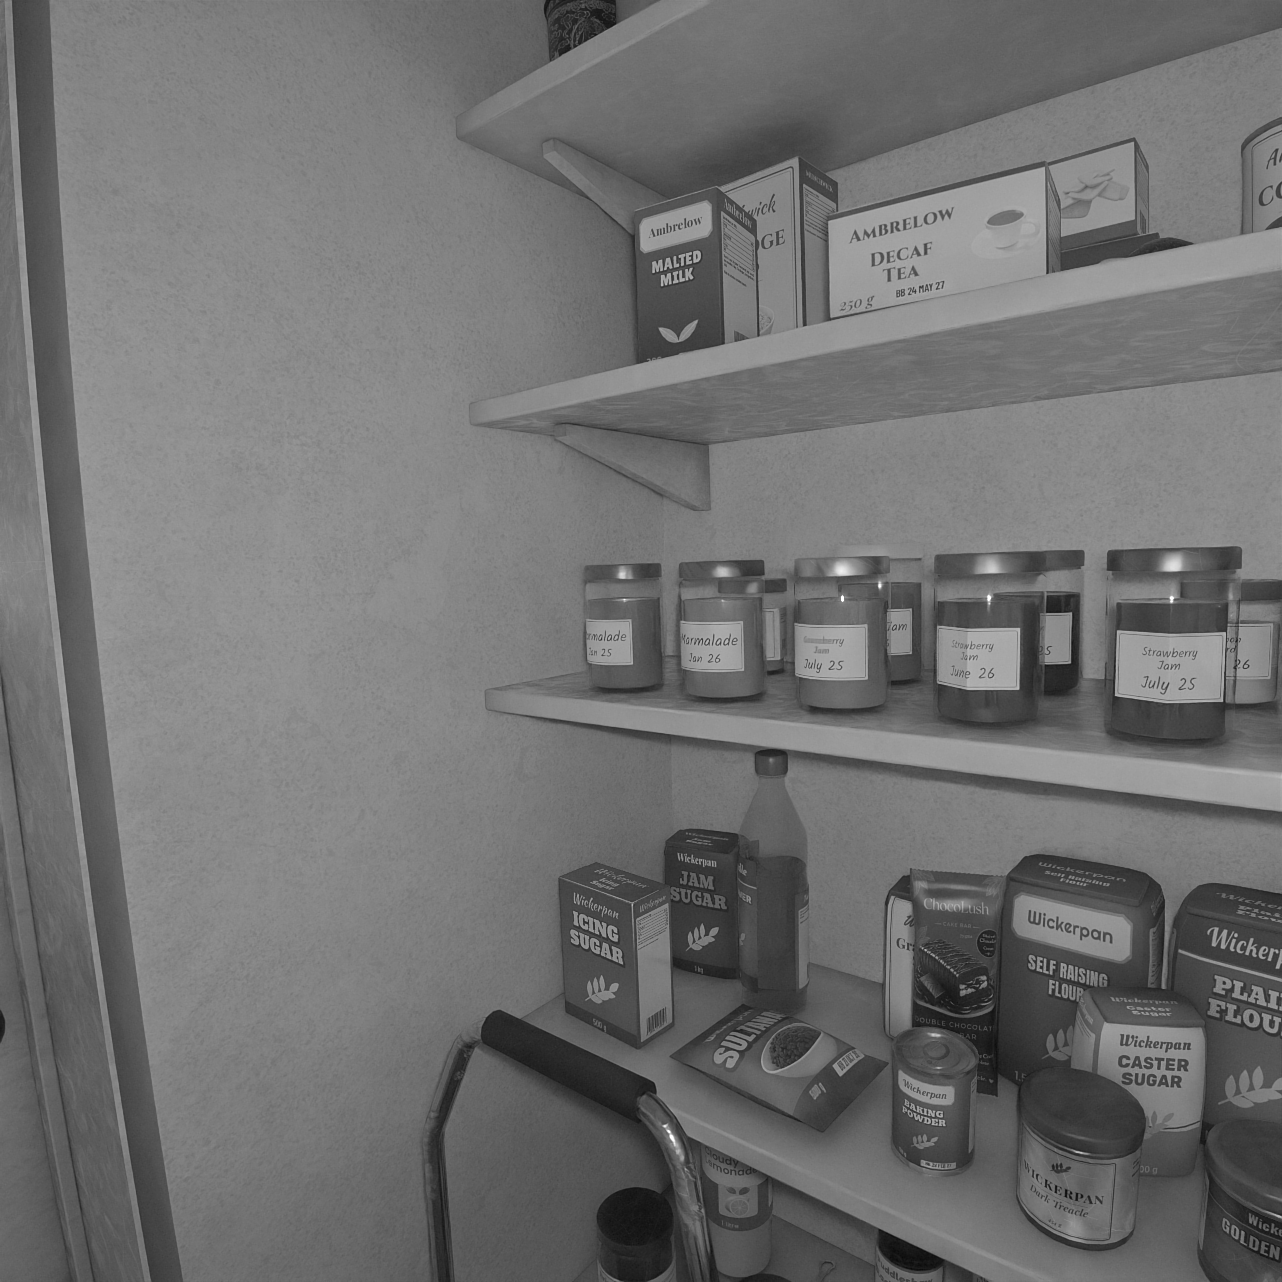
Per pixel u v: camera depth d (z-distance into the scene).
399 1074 0.725
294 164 0.613
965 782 0.801
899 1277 0.771
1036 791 0.759
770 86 0.659
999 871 0.789
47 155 0.502
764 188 0.737
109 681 0.531
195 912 0.580
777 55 0.616
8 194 0.482
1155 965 0.627
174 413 0.556
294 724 0.636
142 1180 0.606
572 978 0.827
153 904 0.557
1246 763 0.419
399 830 0.717
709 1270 0.489
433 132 0.711
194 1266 0.583
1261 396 0.619
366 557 0.680
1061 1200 0.523
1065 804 0.744
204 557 0.577
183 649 0.568
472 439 0.763
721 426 0.812
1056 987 0.662
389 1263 0.721
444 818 0.755
